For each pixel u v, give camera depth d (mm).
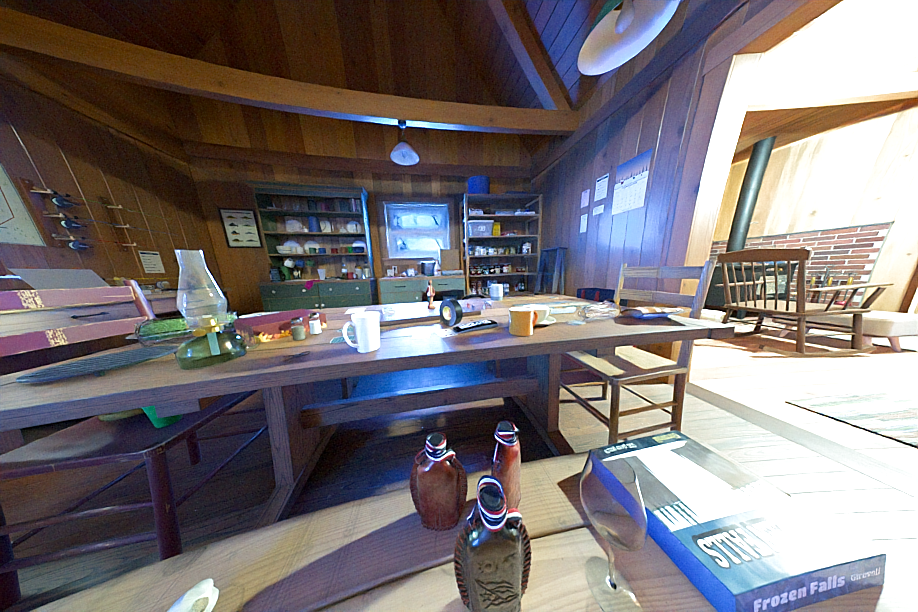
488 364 1982
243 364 582
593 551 424
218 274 2892
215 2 2490
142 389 493
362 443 1210
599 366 1092
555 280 2719
